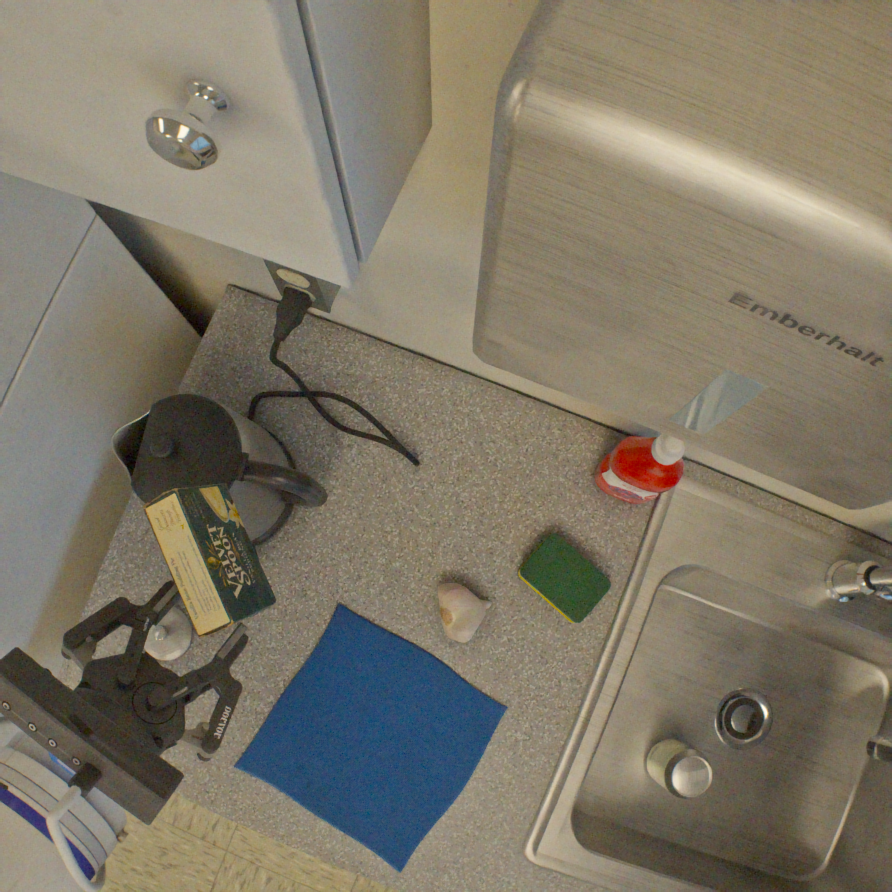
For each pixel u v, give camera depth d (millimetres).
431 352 1001
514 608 958
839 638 1040
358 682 941
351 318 992
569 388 507
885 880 910
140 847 1746
